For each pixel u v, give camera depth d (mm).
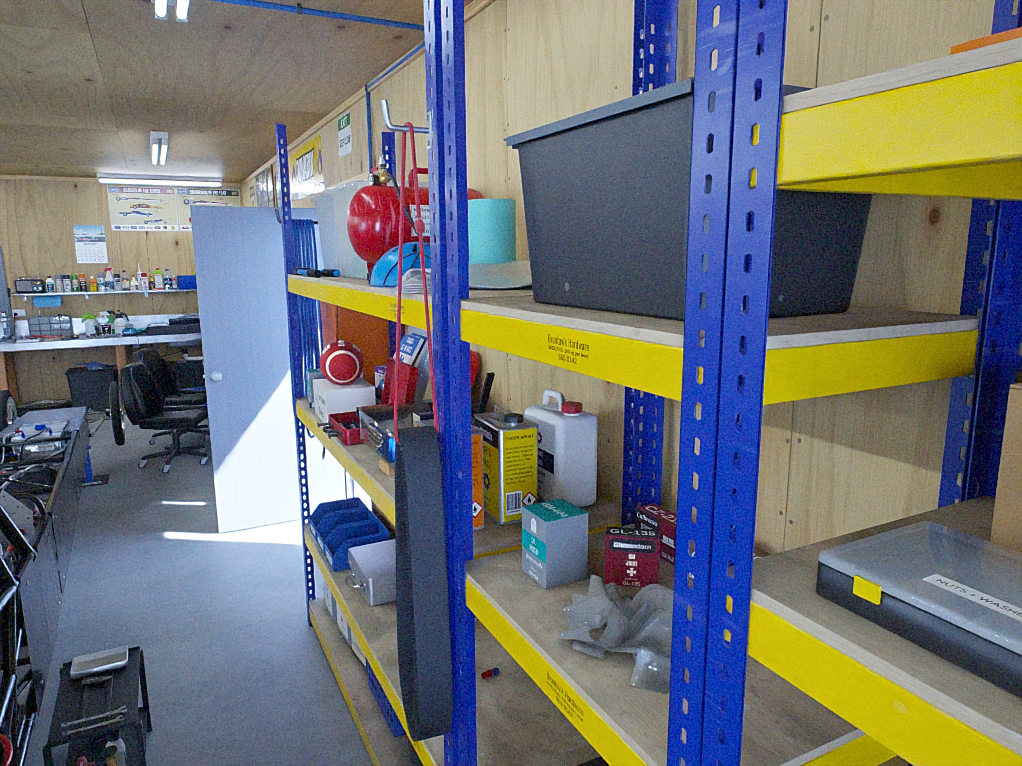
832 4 1173
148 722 2588
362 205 2044
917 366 885
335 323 3205
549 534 1340
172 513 4768
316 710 2708
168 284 8205
